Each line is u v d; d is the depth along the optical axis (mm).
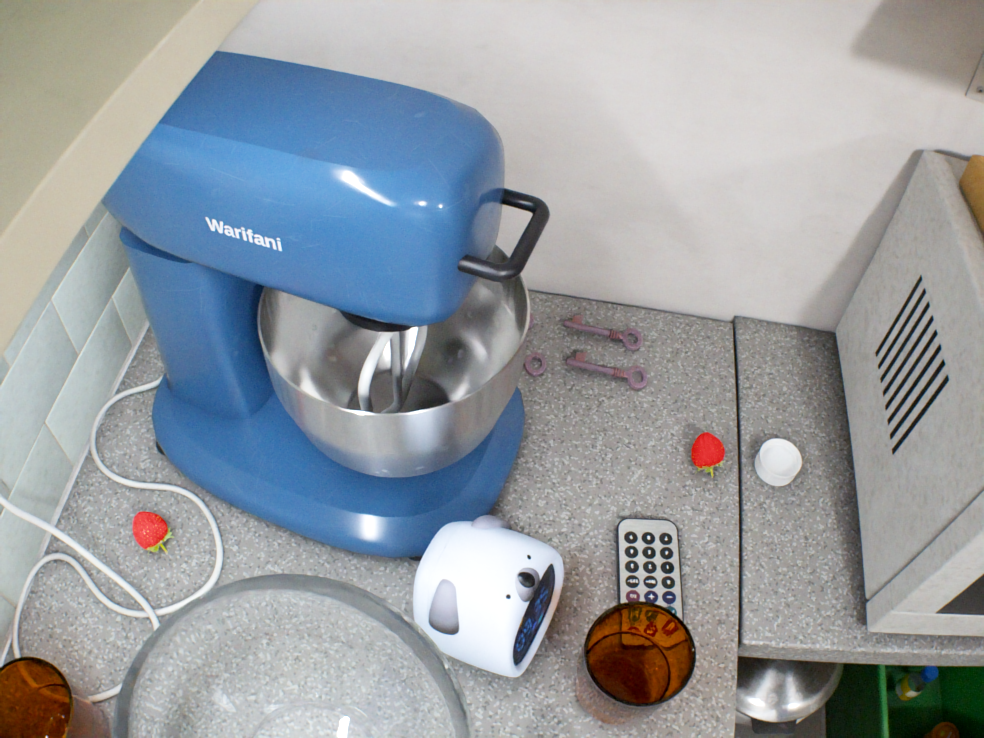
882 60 595
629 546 672
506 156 748
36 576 614
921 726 1417
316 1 636
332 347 696
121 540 647
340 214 441
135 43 162
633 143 714
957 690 1403
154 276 574
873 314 731
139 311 780
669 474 730
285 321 638
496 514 694
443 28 646
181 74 176
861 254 768
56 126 141
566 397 777
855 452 729
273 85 483
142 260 564
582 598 649
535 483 716
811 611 648
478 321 691
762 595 657
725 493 720
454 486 668
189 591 625
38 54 161
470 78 684
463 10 630
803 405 789
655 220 782
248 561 648
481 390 541
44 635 581
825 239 762
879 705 1179
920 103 618
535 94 688
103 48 161
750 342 837
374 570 653
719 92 655
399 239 445
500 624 531
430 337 718
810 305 837
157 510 669
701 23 606
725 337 839
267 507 649
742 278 823
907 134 646
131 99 155
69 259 627
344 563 655
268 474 662
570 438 748
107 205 523
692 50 628
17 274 127
